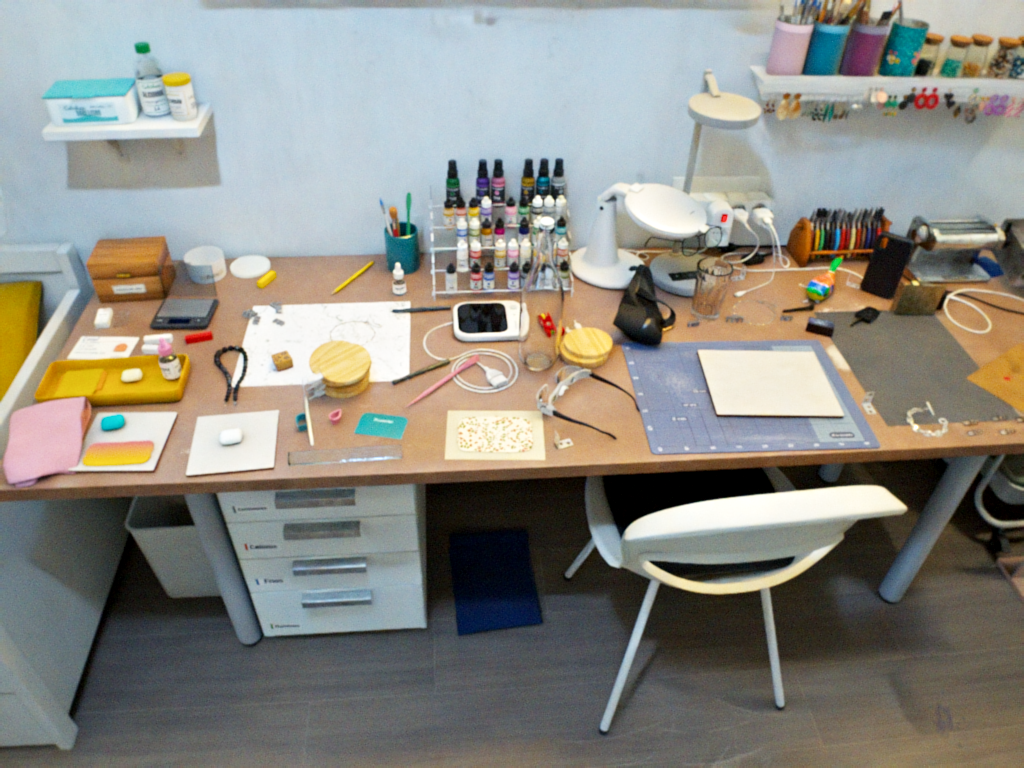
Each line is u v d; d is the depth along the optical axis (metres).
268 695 1.822
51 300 1.892
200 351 1.613
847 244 1.908
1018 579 2.104
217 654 1.899
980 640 1.975
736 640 1.966
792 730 1.788
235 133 1.705
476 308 1.719
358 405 1.499
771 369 1.597
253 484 1.354
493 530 2.217
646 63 1.683
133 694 1.812
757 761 1.731
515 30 1.615
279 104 1.672
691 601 2.052
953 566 2.154
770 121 1.795
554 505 2.294
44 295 1.881
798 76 1.628
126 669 1.859
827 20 1.578
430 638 1.950
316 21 1.569
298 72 1.632
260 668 1.874
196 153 1.726
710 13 1.625
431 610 2.012
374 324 1.698
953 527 2.262
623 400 1.529
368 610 1.870
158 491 1.345
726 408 1.502
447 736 1.761
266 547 1.683
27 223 1.796
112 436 1.406
